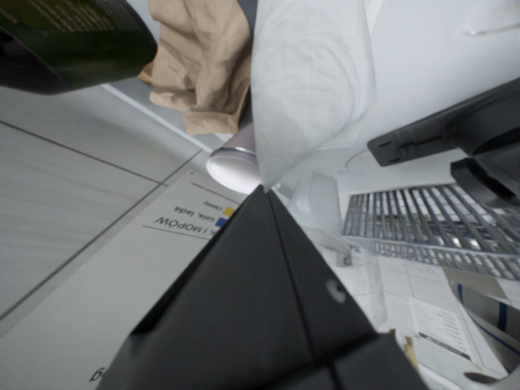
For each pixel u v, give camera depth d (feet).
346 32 0.224
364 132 0.523
